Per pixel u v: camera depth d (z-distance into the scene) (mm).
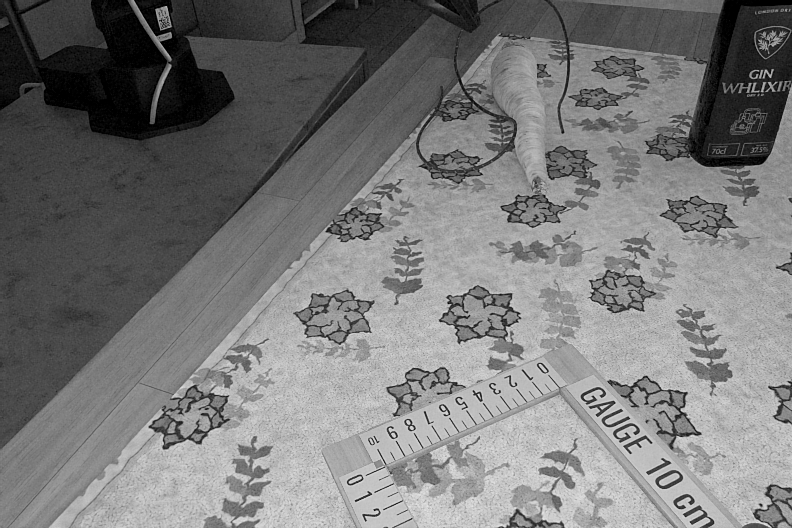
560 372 370
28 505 336
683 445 336
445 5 579
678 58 664
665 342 388
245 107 997
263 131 939
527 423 352
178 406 374
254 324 419
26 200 843
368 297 432
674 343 387
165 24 960
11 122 1006
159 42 892
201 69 1087
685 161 527
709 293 416
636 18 751
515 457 337
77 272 729
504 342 396
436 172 537
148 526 321
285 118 964
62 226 796
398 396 371
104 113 990
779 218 467
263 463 344
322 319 420
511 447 342
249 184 839
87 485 343
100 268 732
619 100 608
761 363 373
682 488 313
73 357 634
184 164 885
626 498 317
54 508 334
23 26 1571
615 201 493
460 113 607
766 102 478
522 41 716
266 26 2434
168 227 781
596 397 355
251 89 1041
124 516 326
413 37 749
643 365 377
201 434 359
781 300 408
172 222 788
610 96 614
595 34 725
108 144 938
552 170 529
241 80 1068
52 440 365
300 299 435
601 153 543
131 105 962
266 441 354
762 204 480
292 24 2584
